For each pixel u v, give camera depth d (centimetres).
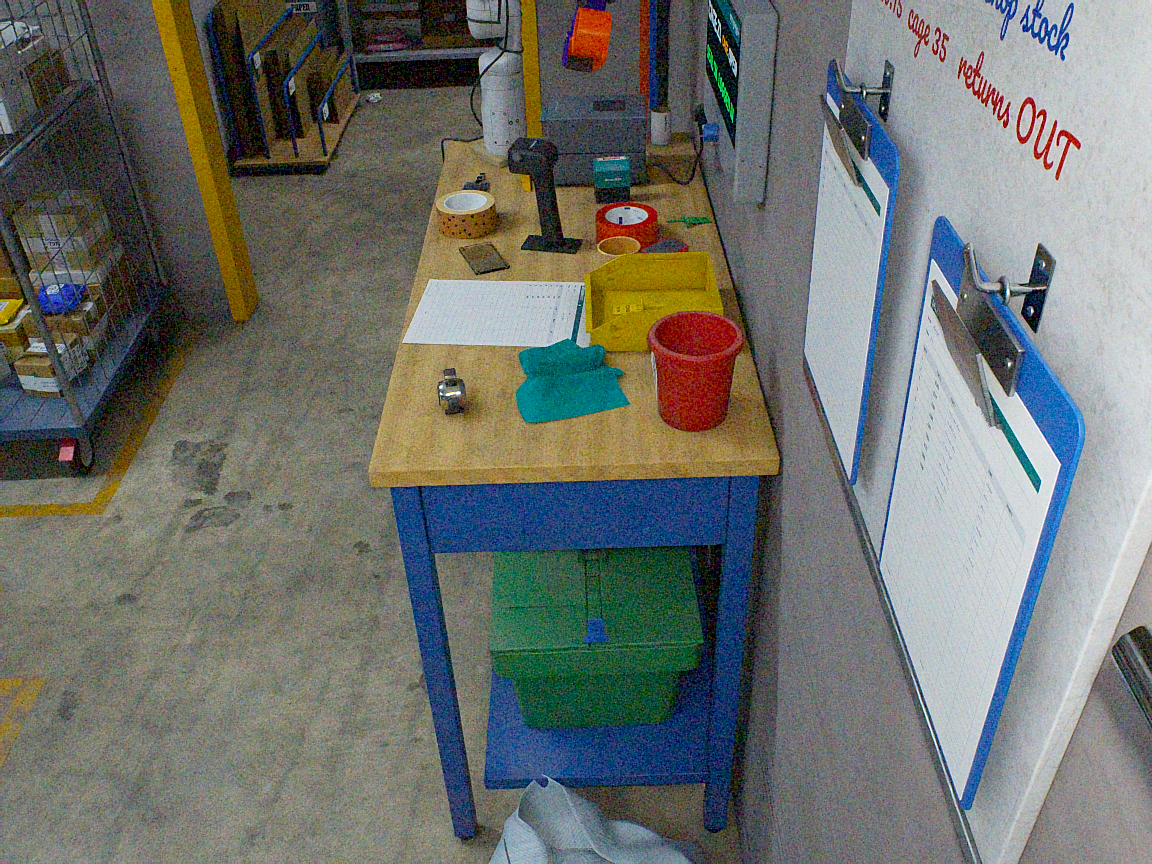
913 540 72.0
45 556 260.5
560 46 300.3
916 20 72.7
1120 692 49.9
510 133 218.2
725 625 158.4
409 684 224.1
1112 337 47.1
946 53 67.0
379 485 138.4
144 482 283.7
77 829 197.2
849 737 105.0
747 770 178.3
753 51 131.3
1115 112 46.0
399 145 481.9
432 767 206.8
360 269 381.9
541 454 138.7
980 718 60.1
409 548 148.0
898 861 88.6
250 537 264.2
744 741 181.0
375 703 220.2
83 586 251.4
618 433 141.9
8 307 297.1
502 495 143.3
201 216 330.6
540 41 299.4
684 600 177.8
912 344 76.5
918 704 76.3
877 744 94.5
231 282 344.7
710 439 140.2
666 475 138.0
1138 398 45.0
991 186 60.5
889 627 83.4
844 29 97.8
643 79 284.1
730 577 152.3
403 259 387.2
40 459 293.7
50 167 319.8
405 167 459.9
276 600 245.7
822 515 114.5
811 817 125.1
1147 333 44.0
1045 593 55.0
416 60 588.9
